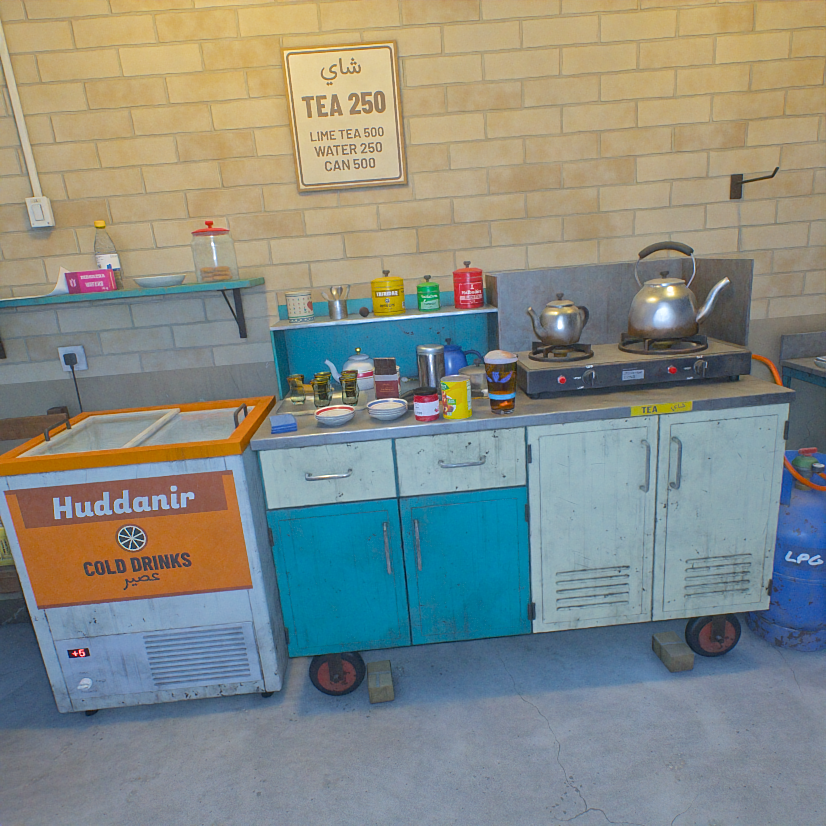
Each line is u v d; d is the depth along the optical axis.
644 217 2.000
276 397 2.102
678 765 1.455
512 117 1.894
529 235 1.996
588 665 1.819
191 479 1.549
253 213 1.932
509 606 1.645
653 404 1.499
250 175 1.900
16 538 1.569
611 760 1.484
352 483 1.523
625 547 1.614
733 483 1.578
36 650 2.115
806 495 1.742
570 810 1.363
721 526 1.612
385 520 1.554
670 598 1.666
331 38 1.807
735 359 1.622
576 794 1.401
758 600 1.683
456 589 1.622
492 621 1.656
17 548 1.577
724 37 1.863
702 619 1.762
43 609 1.631
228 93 1.833
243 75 1.822
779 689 1.665
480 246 1.998
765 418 1.532
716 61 1.881
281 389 1.853
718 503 1.592
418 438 1.499
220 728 1.689
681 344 1.780
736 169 1.973
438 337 2.022
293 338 1.997
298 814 1.408
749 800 1.352
